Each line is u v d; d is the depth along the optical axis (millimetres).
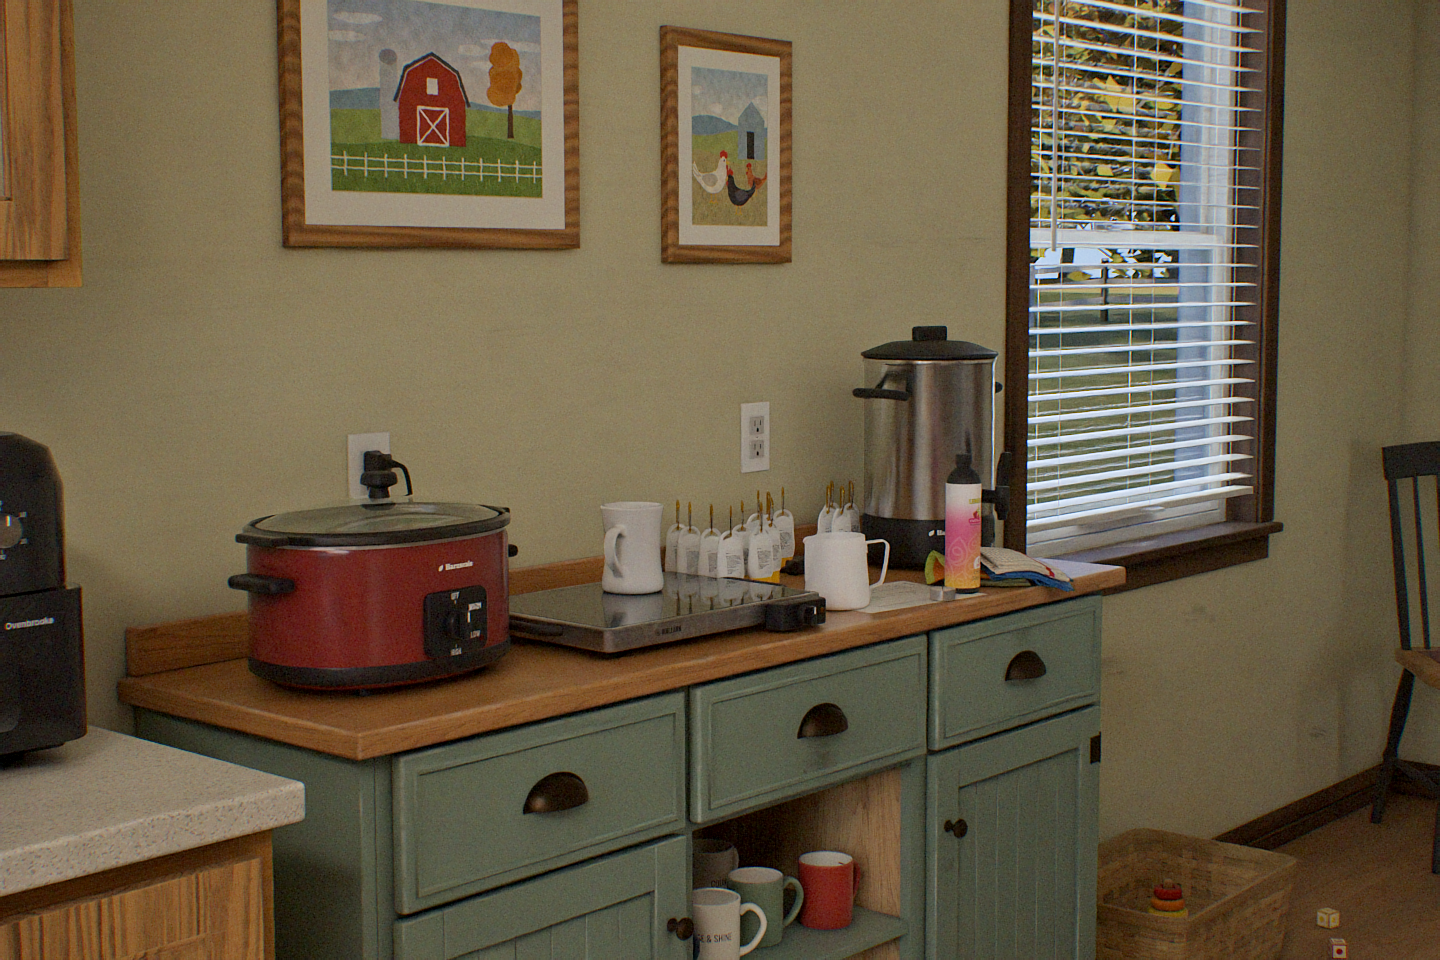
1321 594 4976
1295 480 4826
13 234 1952
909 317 3611
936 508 3256
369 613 2284
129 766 1934
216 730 2345
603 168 3007
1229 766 4665
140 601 2459
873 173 3504
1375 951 4111
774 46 3254
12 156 1946
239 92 2518
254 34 2529
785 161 3297
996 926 3122
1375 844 4876
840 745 2777
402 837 2198
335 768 2200
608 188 3018
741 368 3274
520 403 2912
